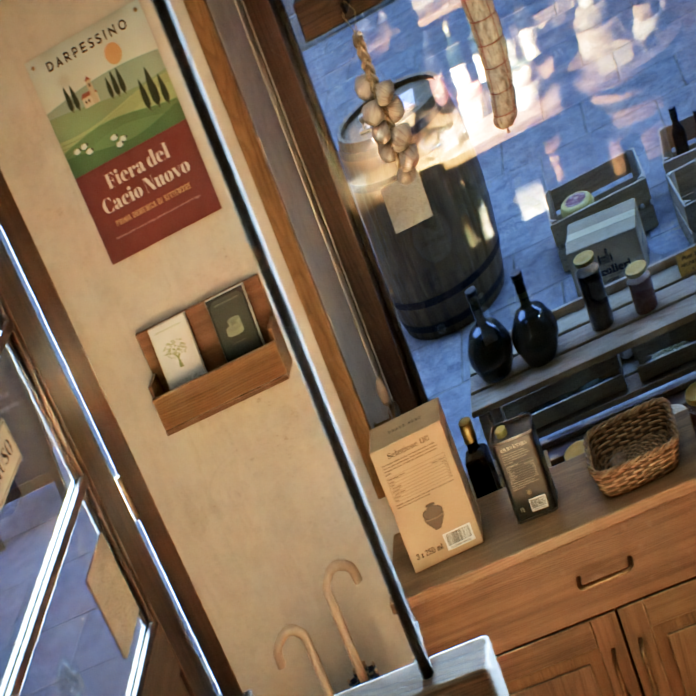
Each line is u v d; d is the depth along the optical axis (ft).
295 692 11.406
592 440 9.420
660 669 9.509
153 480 10.677
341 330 10.253
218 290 9.973
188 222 9.748
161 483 10.682
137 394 10.378
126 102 9.433
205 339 10.102
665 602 9.285
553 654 9.533
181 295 10.013
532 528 9.285
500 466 9.227
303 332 10.054
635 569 9.196
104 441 10.570
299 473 10.545
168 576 11.034
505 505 9.642
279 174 9.732
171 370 10.128
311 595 10.997
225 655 11.315
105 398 10.416
